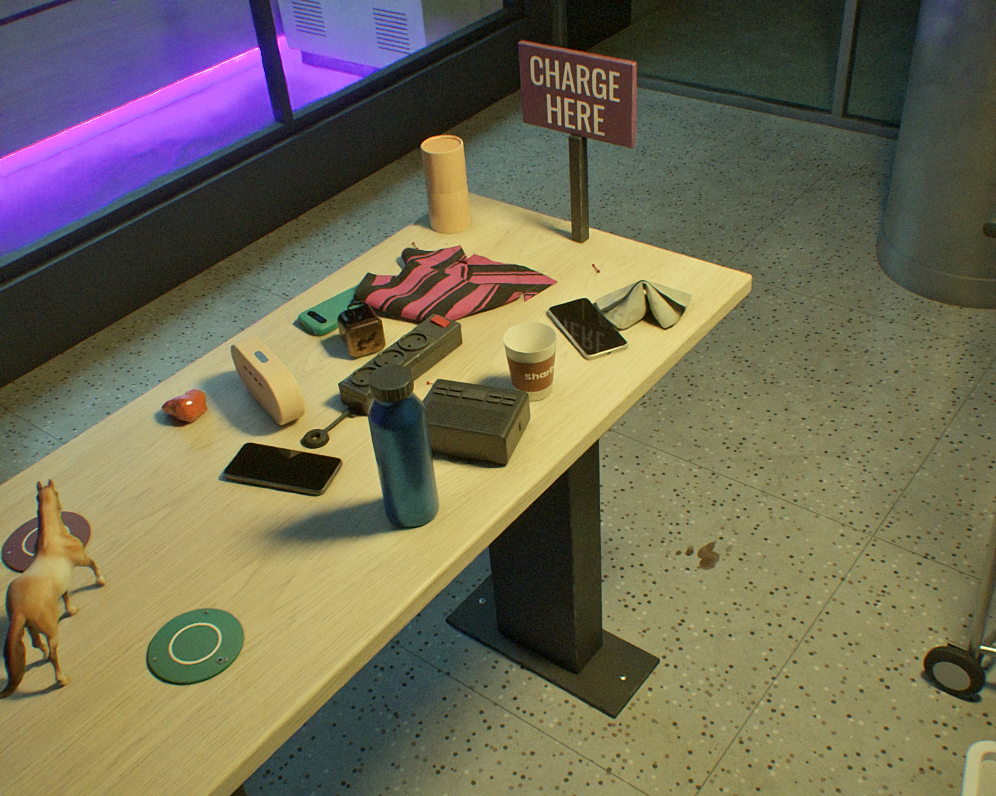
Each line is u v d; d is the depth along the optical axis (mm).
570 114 1753
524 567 2194
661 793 2077
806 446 2838
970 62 2892
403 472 1294
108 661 1222
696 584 2489
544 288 1772
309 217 4089
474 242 1920
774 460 2805
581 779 2114
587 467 1981
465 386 1494
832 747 2127
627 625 2410
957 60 2919
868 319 3275
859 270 3497
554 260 1849
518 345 1547
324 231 3991
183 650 1220
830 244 3639
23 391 3320
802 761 2108
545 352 1482
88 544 1377
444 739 2211
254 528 1377
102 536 1387
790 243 3665
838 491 2695
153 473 1479
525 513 2087
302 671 1189
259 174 3870
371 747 2209
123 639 1246
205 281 3767
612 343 1625
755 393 3032
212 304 3641
